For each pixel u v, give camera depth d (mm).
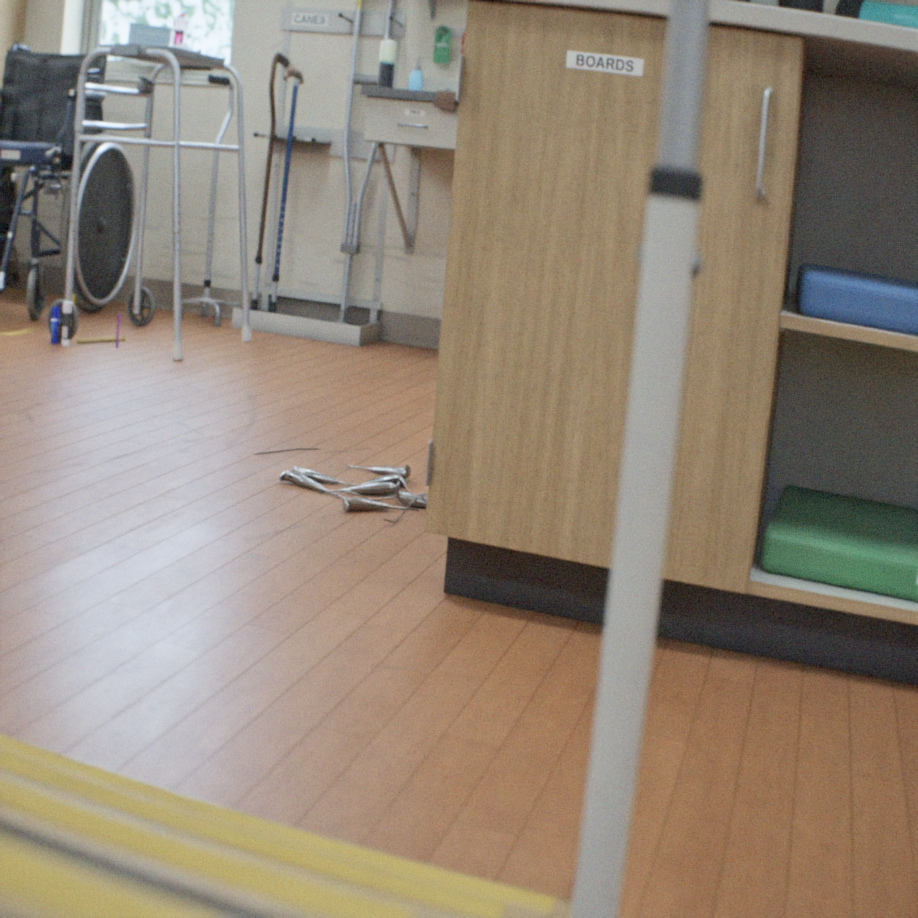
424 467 3047
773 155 1844
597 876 897
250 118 5099
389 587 2165
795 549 1983
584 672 1888
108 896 369
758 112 1842
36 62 4965
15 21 5268
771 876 1344
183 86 5165
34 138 4991
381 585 2170
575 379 1976
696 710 1788
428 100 4369
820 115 2278
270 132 4954
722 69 1848
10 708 1514
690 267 828
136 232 5315
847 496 2306
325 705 1666
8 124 4995
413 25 4858
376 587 2157
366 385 4040
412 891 824
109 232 5015
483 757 1572
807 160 2297
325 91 4994
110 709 1560
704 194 1882
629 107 1895
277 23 5012
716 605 2041
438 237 4946
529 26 1920
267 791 1416
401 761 1535
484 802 1456
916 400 2298
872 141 2257
